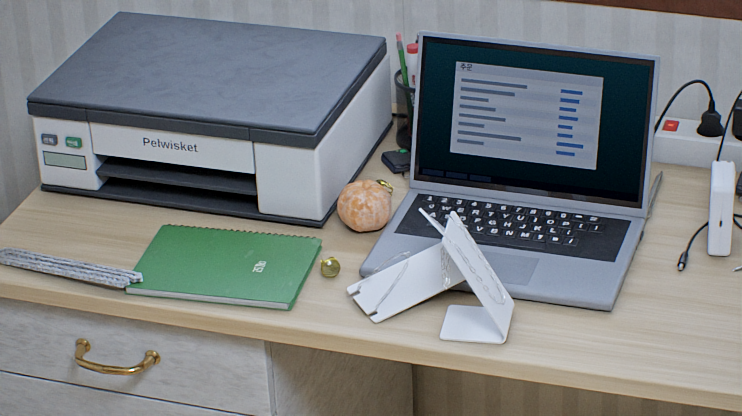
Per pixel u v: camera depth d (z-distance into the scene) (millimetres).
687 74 2481
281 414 2266
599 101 2266
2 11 2797
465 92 2318
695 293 2153
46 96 2351
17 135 2907
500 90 2304
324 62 2401
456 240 2057
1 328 2307
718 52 2450
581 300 2126
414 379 2890
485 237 2251
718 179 2189
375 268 2202
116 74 2398
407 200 2341
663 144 2418
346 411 2523
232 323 2152
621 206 2284
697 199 2345
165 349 2233
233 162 2305
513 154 2315
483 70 2305
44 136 2377
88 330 2259
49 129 2374
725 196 2174
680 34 2455
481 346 2078
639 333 2086
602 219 2279
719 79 2469
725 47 2443
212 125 2281
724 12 2412
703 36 2446
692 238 2255
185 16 2695
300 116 2269
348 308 2158
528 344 2077
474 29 2553
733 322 2096
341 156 2347
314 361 2363
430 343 2087
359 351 2112
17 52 2826
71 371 2303
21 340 2305
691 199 2345
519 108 2300
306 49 2439
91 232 2335
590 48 2259
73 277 2223
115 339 2252
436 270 2176
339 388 2479
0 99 2882
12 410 2373
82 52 2464
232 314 2156
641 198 2274
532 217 2288
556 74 2277
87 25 2759
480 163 2330
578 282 2156
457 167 2341
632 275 2194
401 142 2490
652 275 2192
